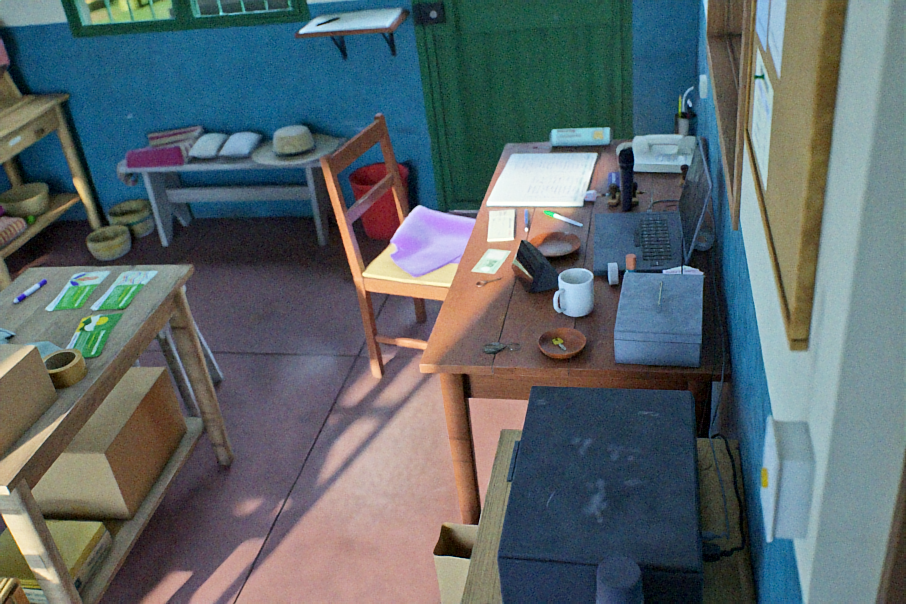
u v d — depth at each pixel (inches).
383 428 118.23
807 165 32.81
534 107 159.54
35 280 104.42
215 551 102.32
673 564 49.25
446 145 166.23
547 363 76.39
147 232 182.56
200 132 171.70
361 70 161.84
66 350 85.82
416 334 137.37
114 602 97.45
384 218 164.10
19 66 176.72
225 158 166.20
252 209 182.98
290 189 169.55
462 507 88.92
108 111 177.87
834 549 34.69
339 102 166.13
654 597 50.64
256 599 95.42
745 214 63.47
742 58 61.69
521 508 54.33
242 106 170.89
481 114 162.38
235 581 98.00
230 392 129.75
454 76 159.64
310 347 137.76
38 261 177.48
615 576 46.44
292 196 170.29
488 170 168.01
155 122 176.90
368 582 95.62
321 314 146.10
